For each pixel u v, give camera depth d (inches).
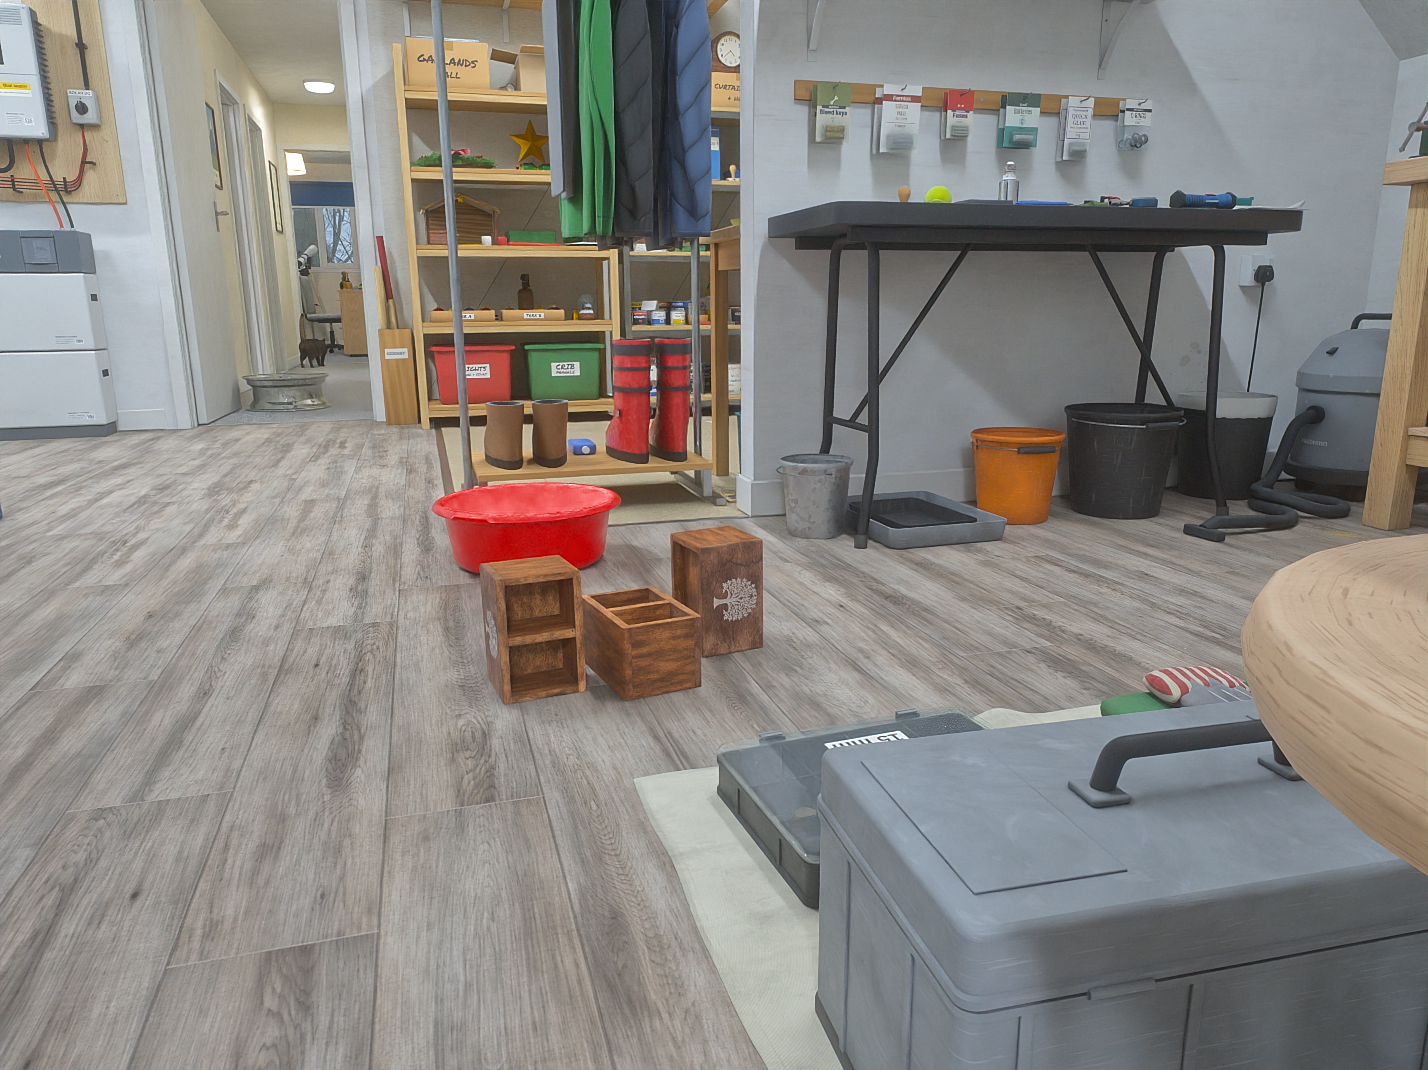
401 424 183.69
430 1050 29.13
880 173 97.59
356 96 176.32
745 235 97.64
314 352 359.79
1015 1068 21.17
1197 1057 22.36
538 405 103.10
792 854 36.68
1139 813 24.89
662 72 100.22
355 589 76.79
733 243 113.41
